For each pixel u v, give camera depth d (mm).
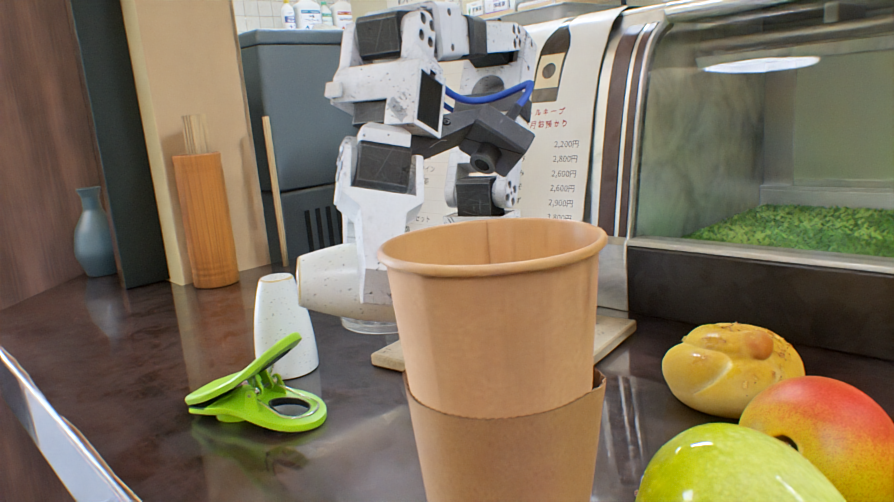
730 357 401
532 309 224
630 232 606
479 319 225
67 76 1017
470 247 301
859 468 266
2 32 955
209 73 879
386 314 342
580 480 255
